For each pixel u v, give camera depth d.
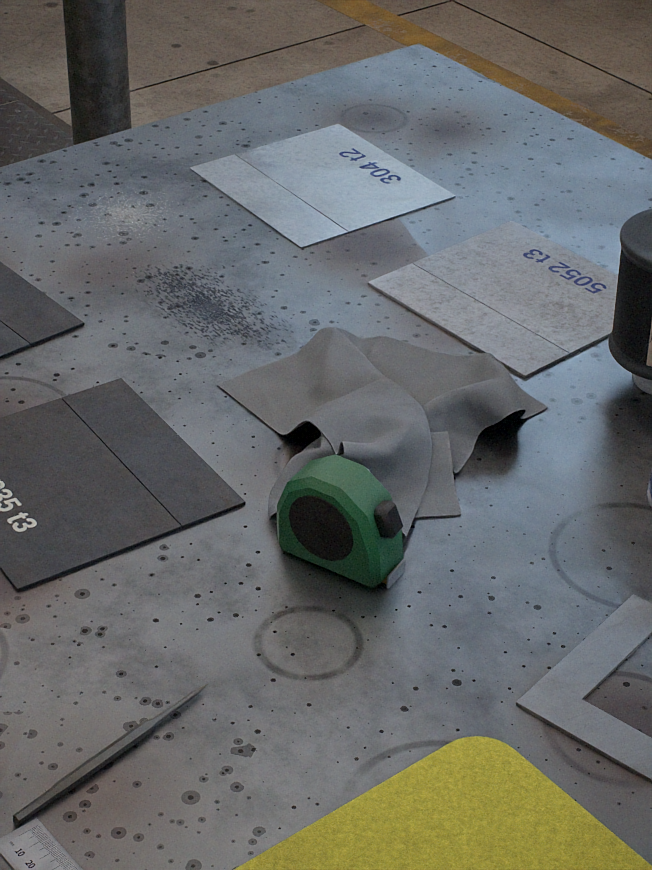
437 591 1.095
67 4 2.155
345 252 1.452
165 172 1.567
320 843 0.919
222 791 0.953
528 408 1.262
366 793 0.949
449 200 1.533
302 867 0.906
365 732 0.992
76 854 0.914
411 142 1.628
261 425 1.242
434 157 1.602
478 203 1.529
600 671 1.033
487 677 1.031
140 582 1.097
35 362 1.304
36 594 1.085
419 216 1.507
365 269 1.429
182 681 1.023
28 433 1.223
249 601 1.084
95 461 1.197
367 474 1.084
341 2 4.185
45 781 0.956
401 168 1.578
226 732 0.990
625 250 1.217
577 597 1.093
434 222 1.498
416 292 1.394
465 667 1.038
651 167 1.594
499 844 0.921
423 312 1.369
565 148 1.624
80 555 1.113
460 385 1.284
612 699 1.018
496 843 0.922
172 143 1.616
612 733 0.991
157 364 1.305
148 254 1.442
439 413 1.215
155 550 1.123
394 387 1.232
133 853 0.915
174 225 1.485
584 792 0.957
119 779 0.958
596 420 1.255
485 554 1.126
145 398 1.267
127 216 1.496
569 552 1.130
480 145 1.625
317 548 1.098
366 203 1.521
